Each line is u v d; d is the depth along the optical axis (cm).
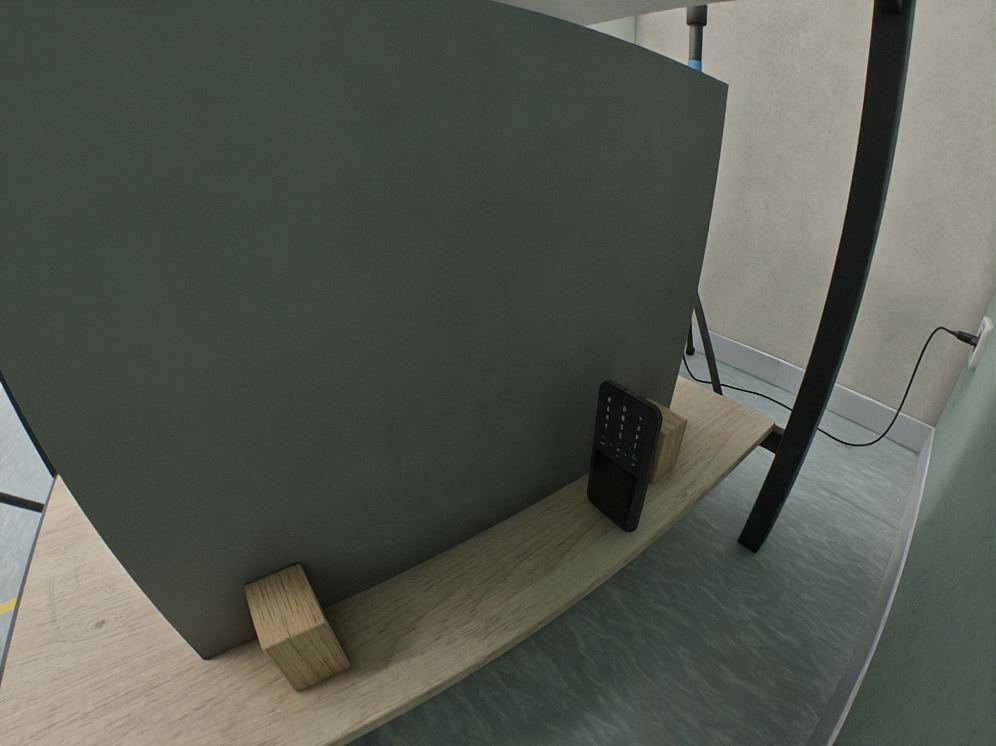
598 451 34.5
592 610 48.7
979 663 14.1
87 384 13.6
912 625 26.7
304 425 21.1
